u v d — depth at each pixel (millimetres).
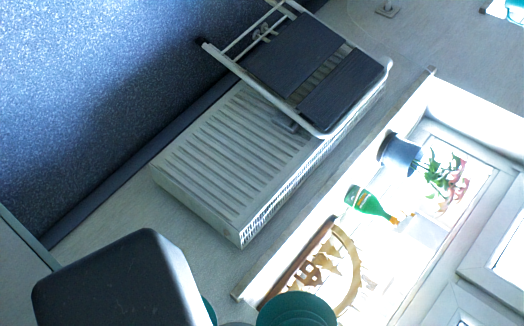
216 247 1847
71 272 99
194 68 2178
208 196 1837
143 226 1927
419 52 2343
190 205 1889
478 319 1813
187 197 1863
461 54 2311
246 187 1845
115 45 1814
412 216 1973
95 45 1750
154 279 96
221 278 1775
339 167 1971
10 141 1660
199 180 1873
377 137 2047
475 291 1895
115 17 1763
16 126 1653
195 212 1895
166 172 1913
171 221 1929
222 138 1981
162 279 96
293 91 1972
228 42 2274
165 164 1938
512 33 2361
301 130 1969
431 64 2291
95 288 97
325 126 1900
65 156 1856
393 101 2182
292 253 1890
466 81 2212
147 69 1977
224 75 2352
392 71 2287
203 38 2126
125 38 1834
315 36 2114
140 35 1880
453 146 2300
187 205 1910
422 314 1863
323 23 2173
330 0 2623
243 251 1828
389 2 2500
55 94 1713
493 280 1892
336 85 1995
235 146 1961
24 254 1227
